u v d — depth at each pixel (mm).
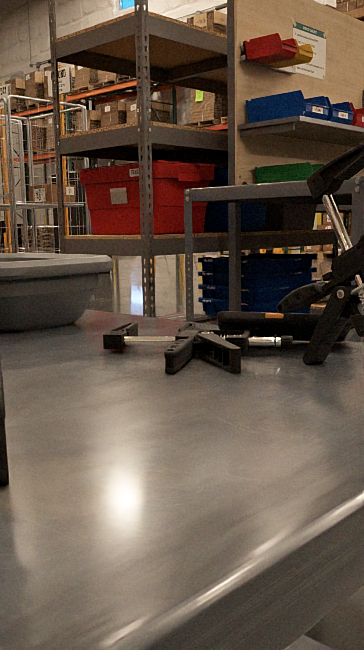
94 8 20123
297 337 767
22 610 246
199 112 15957
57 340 831
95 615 242
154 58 3232
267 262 3426
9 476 379
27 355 737
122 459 403
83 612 244
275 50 2567
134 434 451
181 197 2869
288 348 750
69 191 5153
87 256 1005
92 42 2751
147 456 408
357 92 3369
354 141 3167
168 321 978
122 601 251
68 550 291
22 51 22928
